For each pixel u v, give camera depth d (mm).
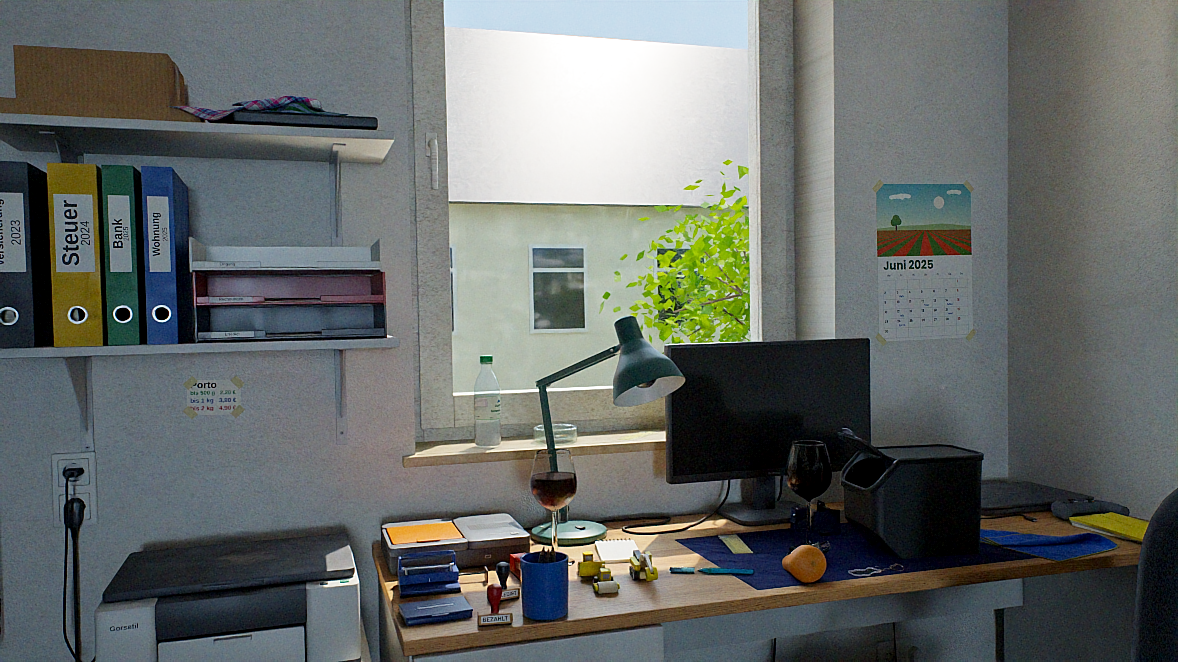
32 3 1867
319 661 1636
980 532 2028
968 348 2574
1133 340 2227
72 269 1631
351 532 2081
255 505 2018
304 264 2007
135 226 1664
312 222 2038
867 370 2295
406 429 2112
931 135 2518
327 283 2022
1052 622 2408
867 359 2294
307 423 2046
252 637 1595
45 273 1699
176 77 1804
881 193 2475
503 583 1635
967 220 2560
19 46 1666
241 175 1992
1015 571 1799
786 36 2601
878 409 2491
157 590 1591
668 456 2144
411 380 2112
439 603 1580
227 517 2001
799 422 2241
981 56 2560
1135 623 1237
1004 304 2606
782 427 2227
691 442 2156
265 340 1793
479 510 2168
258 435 2016
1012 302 2591
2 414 1870
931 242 2527
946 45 2525
